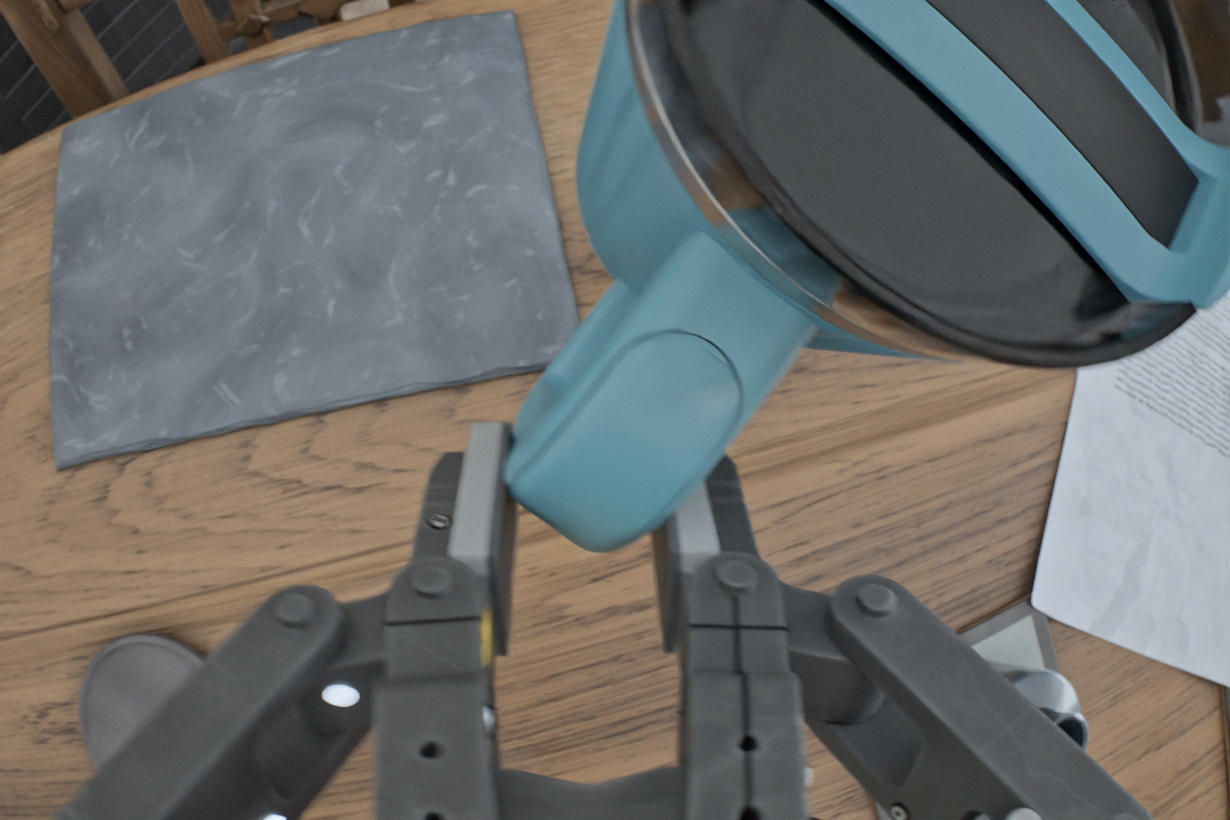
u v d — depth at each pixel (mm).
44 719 330
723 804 73
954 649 95
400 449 374
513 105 405
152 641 334
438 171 394
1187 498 408
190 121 388
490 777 77
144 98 390
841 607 103
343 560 363
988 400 407
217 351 368
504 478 128
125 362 363
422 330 380
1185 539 404
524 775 83
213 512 360
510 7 423
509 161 399
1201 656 390
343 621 103
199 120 389
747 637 99
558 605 369
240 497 363
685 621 111
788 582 380
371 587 362
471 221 391
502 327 383
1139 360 421
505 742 355
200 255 376
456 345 380
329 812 340
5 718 326
